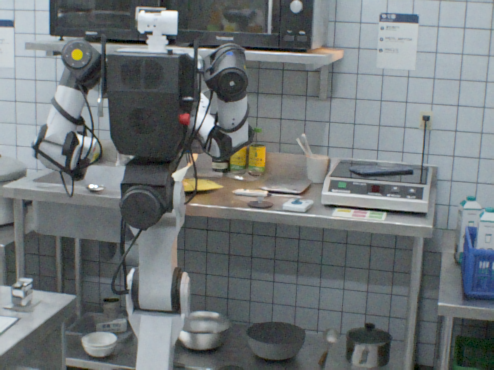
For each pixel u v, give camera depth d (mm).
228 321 3361
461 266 3045
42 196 2999
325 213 2811
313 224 2786
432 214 2848
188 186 2992
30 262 3780
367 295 3442
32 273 3789
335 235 3420
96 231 3095
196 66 2364
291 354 3179
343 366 3178
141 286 2662
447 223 3303
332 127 3329
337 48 3259
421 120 3219
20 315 1829
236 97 2470
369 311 3455
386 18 3188
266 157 3382
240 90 2400
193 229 3559
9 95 3628
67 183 3438
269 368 3139
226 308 3601
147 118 2339
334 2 3224
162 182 2393
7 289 1985
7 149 3686
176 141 2363
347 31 3236
